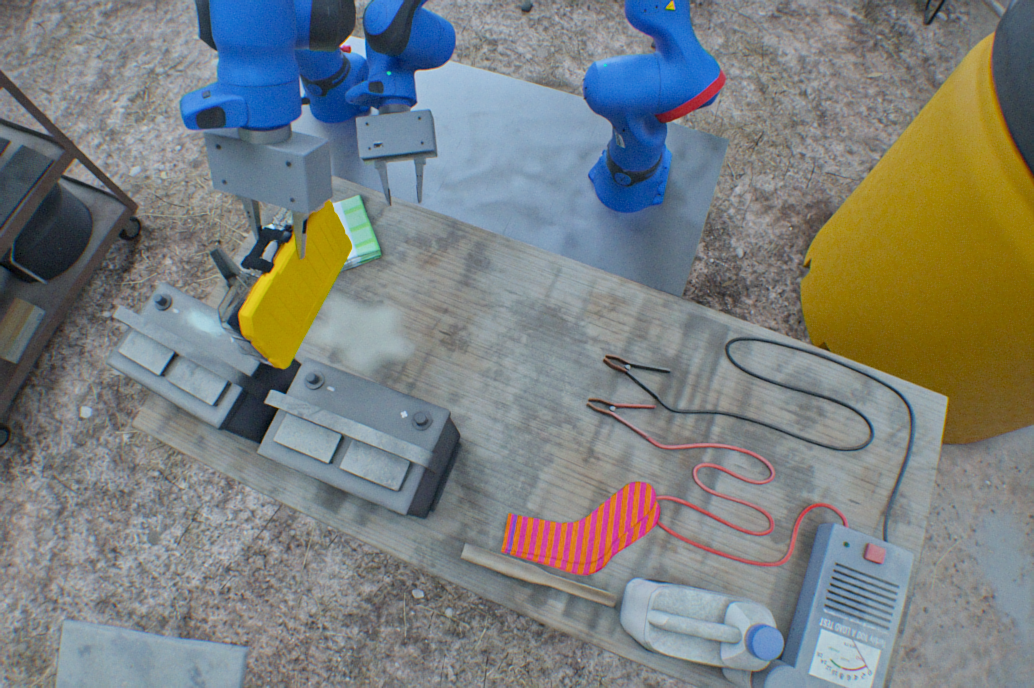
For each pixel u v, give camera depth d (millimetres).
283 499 1058
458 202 1367
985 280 1194
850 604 911
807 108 2311
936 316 1373
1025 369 1251
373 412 911
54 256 1885
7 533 1754
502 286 1206
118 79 2468
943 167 1241
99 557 1730
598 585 995
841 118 2291
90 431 1881
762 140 2253
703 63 1003
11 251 1784
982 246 1167
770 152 2231
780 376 1124
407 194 1378
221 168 680
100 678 1592
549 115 1454
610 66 1012
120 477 1823
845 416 1092
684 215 1341
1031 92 962
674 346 1151
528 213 1352
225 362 887
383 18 913
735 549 1011
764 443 1077
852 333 1711
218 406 919
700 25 2487
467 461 1077
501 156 1412
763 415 1097
